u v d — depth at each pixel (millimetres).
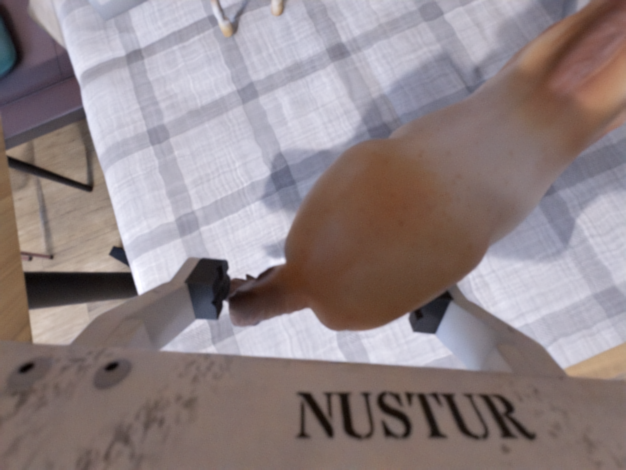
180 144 216
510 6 205
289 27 223
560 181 180
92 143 1105
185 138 217
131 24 240
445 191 62
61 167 1102
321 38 217
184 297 87
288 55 219
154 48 233
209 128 216
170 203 207
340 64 211
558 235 175
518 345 70
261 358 55
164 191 209
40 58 610
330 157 201
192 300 90
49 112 656
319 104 208
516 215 70
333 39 216
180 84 225
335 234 68
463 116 74
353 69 209
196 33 231
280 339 183
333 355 178
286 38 222
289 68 217
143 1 242
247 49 224
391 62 207
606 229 173
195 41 229
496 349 70
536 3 203
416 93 200
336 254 68
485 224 63
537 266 173
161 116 221
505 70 77
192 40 230
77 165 1095
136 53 235
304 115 209
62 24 254
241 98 217
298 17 223
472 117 72
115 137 220
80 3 247
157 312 79
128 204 211
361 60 211
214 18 232
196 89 223
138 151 216
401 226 61
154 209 207
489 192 64
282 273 77
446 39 206
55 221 1064
